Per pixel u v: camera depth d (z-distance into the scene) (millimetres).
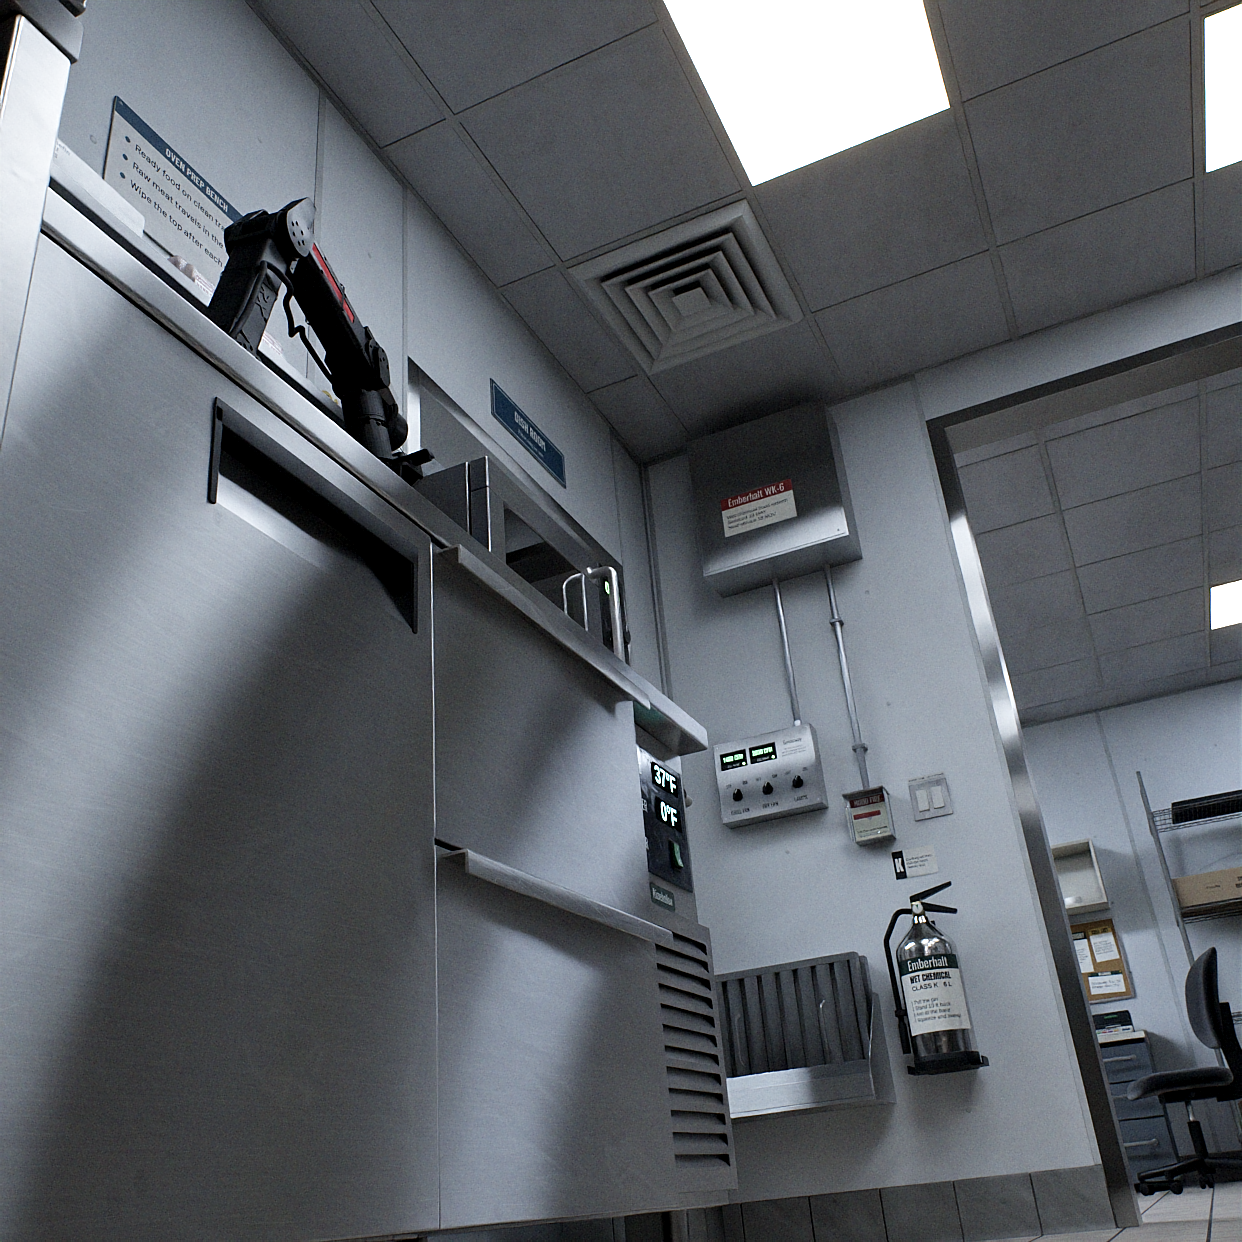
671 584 4337
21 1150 701
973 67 3107
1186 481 5123
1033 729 7681
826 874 3698
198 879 888
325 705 1091
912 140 3306
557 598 2167
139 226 1678
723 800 3850
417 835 1177
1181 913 6464
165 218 2235
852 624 3984
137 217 1679
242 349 1108
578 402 4131
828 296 3848
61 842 783
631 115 3141
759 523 4052
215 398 1057
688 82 3065
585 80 3031
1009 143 3348
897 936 3541
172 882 864
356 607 1181
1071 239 3719
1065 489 5086
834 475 4007
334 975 1005
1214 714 7270
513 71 2987
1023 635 6428
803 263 3701
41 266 901
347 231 2897
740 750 3887
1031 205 3571
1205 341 3852
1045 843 3469
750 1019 3480
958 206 3547
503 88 3029
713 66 3020
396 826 1147
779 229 3561
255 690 1005
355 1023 1014
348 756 1104
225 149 2494
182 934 860
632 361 4043
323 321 1604
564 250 3555
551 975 1368
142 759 868
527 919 1350
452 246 3466
